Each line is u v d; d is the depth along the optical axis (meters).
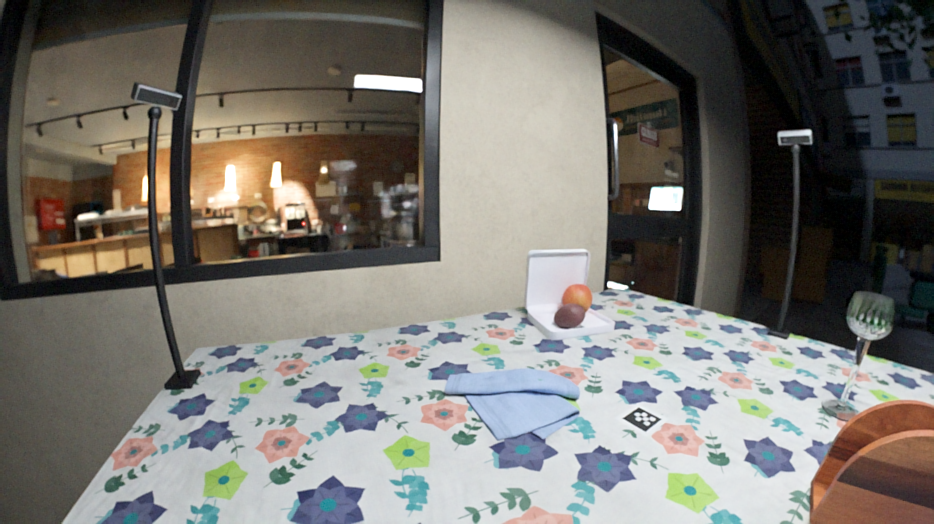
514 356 0.605
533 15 0.905
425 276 0.891
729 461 0.255
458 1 0.779
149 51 1.470
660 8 1.248
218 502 0.195
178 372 0.377
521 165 0.977
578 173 1.091
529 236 1.032
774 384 0.380
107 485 0.146
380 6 0.816
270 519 0.198
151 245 0.336
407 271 0.864
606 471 0.288
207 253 3.038
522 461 0.319
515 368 0.555
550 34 0.949
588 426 0.375
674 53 1.334
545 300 0.843
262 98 3.336
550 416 0.393
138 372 0.516
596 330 0.698
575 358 0.585
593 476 0.283
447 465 0.313
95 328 0.440
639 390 0.448
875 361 0.337
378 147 6.353
